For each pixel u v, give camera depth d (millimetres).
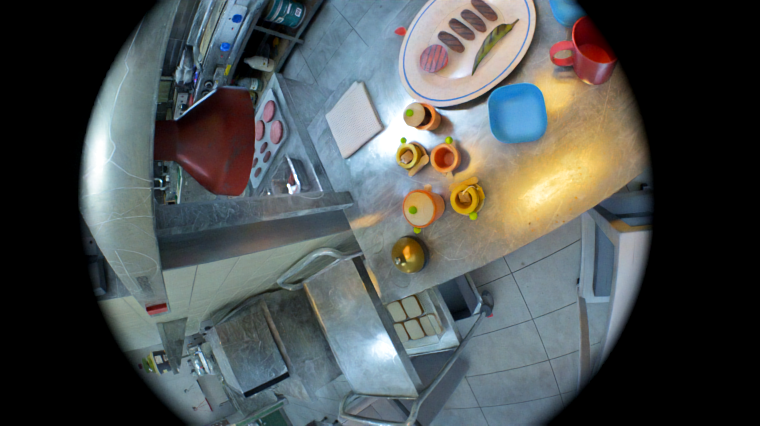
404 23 517
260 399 3359
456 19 414
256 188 1152
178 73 1983
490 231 443
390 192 595
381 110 591
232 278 664
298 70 2339
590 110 298
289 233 583
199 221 385
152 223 103
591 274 758
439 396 1112
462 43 430
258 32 2589
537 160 374
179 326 911
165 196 3995
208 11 1832
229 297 947
